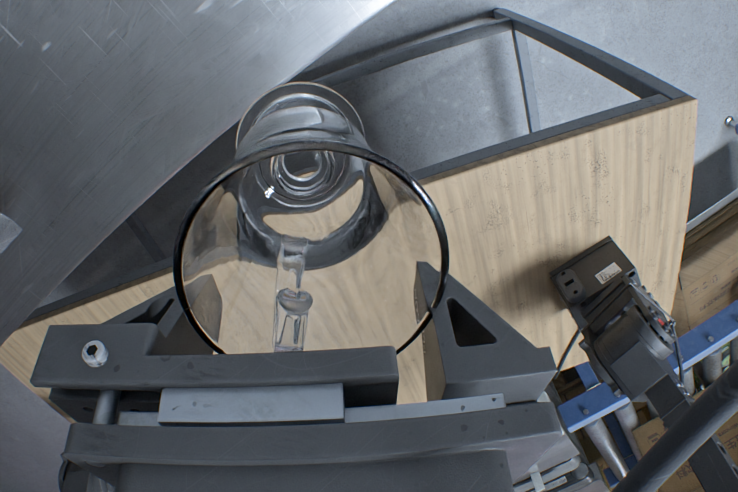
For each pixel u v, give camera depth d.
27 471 2.096
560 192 0.506
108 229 0.333
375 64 0.924
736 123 1.169
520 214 0.520
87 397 0.100
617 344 0.439
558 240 0.549
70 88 0.266
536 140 0.486
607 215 0.533
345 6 0.258
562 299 0.582
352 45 1.019
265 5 0.253
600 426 0.985
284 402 0.092
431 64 1.062
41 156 0.290
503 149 0.494
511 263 0.563
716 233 1.086
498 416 0.086
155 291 0.536
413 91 1.099
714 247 1.094
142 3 0.242
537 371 0.119
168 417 0.089
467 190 0.494
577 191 0.508
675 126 0.465
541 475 1.100
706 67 1.095
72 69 0.258
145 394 0.101
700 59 1.080
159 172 0.311
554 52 1.060
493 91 1.114
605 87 1.123
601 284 0.518
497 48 1.047
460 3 0.977
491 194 0.500
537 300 0.608
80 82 0.264
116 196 0.317
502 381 0.120
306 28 0.264
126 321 0.117
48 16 0.236
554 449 1.020
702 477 0.337
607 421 1.433
